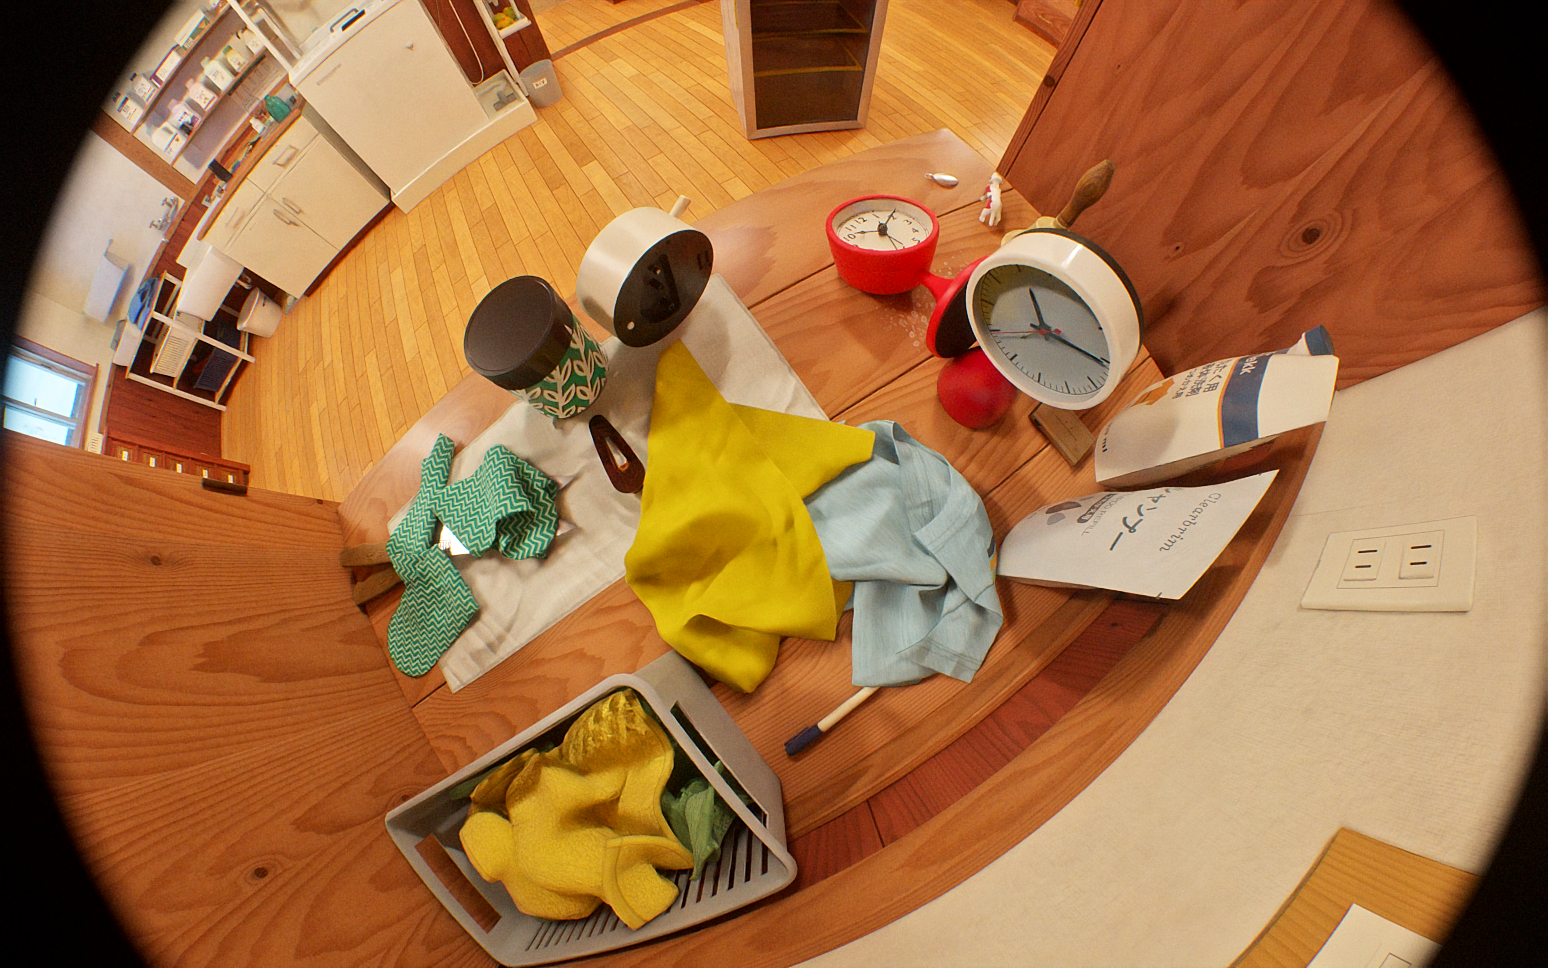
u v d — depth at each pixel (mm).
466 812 286
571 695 341
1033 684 296
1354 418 167
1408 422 97
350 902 128
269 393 1233
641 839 221
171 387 776
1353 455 152
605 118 1382
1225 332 326
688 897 226
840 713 333
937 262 392
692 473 342
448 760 327
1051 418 363
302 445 1200
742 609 327
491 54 1200
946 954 128
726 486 336
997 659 348
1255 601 176
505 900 244
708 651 320
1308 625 123
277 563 243
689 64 1435
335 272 1310
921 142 416
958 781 250
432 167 1233
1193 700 166
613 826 258
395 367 1237
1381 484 112
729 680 324
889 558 327
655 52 1458
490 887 243
